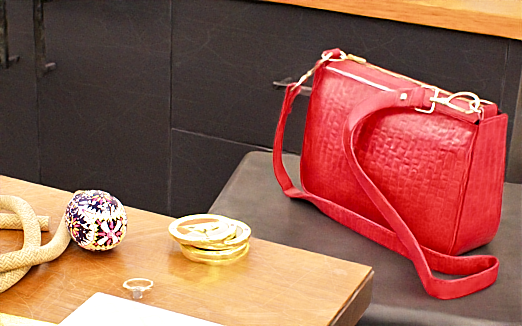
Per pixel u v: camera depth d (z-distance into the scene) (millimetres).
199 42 1755
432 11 1545
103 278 711
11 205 769
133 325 635
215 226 754
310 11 1650
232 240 744
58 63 1895
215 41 1741
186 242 734
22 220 751
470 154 971
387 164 1035
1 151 2027
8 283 684
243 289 706
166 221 800
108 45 1835
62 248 732
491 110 969
